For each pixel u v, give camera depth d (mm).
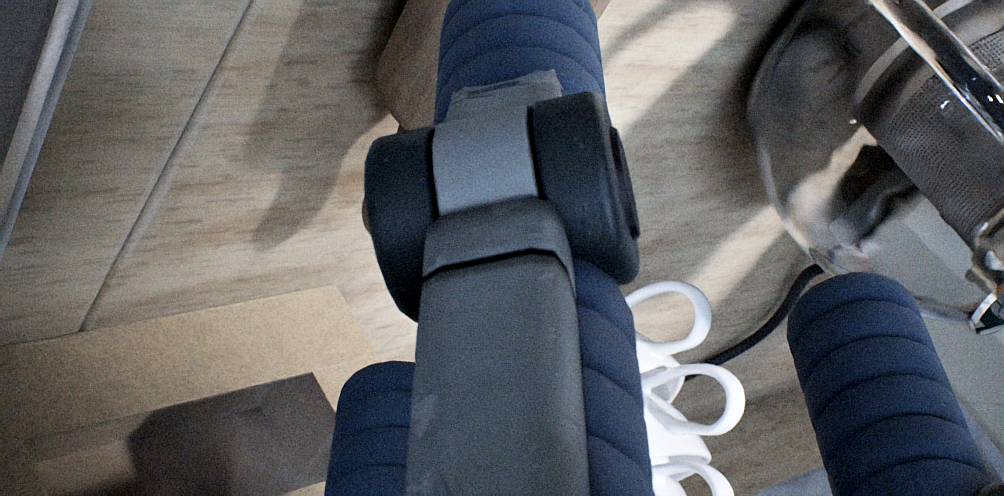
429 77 292
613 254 88
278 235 371
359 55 320
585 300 86
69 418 337
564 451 68
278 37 298
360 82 330
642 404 84
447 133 92
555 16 117
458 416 72
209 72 295
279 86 313
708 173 506
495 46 112
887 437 131
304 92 320
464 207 88
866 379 138
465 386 74
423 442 71
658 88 422
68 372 346
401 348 487
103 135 293
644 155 460
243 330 384
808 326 149
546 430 70
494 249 83
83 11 166
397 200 89
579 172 87
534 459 68
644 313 608
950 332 564
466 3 121
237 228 356
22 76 137
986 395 555
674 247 555
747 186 541
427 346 78
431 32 286
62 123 283
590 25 121
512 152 88
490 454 69
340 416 158
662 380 479
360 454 149
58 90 176
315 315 401
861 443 132
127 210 322
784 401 922
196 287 371
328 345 395
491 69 108
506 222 85
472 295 80
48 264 323
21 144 147
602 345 82
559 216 87
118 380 352
